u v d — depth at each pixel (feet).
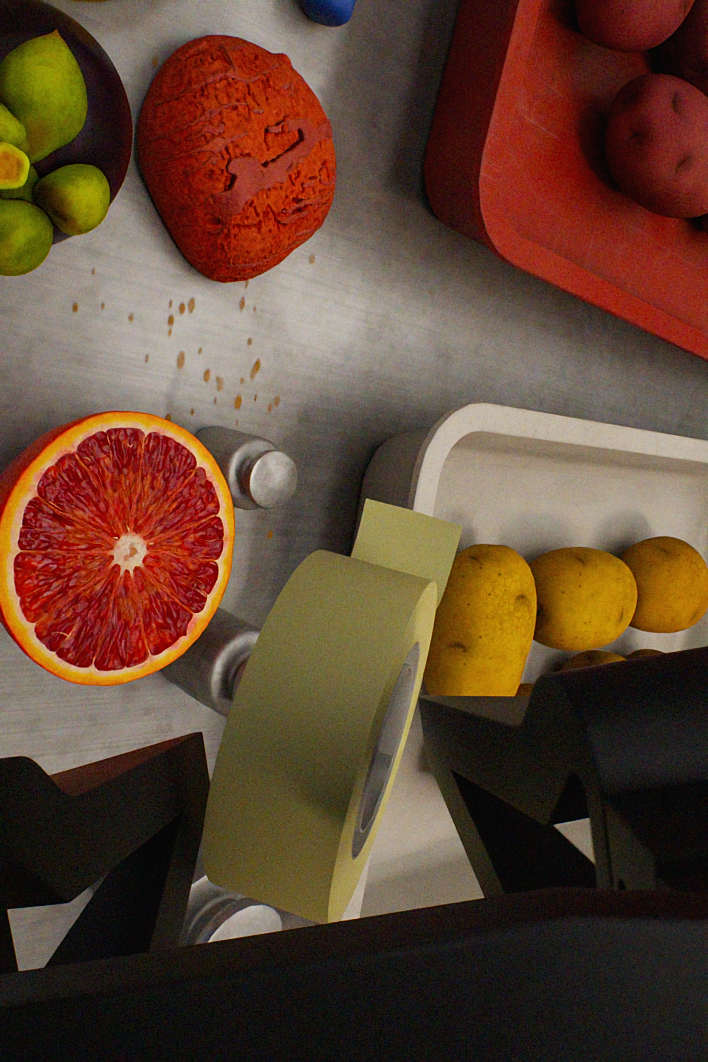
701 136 1.237
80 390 0.922
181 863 0.433
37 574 0.784
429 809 1.424
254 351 1.045
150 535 0.861
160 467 0.857
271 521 1.114
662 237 1.491
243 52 0.891
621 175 1.291
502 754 0.352
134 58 0.885
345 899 0.481
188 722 1.099
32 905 0.305
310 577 0.453
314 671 0.415
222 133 0.876
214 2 0.925
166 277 0.956
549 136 1.268
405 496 1.087
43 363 0.893
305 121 0.922
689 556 1.536
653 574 1.502
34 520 0.774
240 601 1.110
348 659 0.417
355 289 1.120
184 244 0.936
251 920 0.950
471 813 0.421
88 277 0.903
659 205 1.310
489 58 1.037
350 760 0.401
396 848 1.392
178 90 0.872
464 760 0.416
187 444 0.877
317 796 0.403
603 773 0.258
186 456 0.877
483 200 0.997
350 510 1.194
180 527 0.884
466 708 0.411
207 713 1.115
